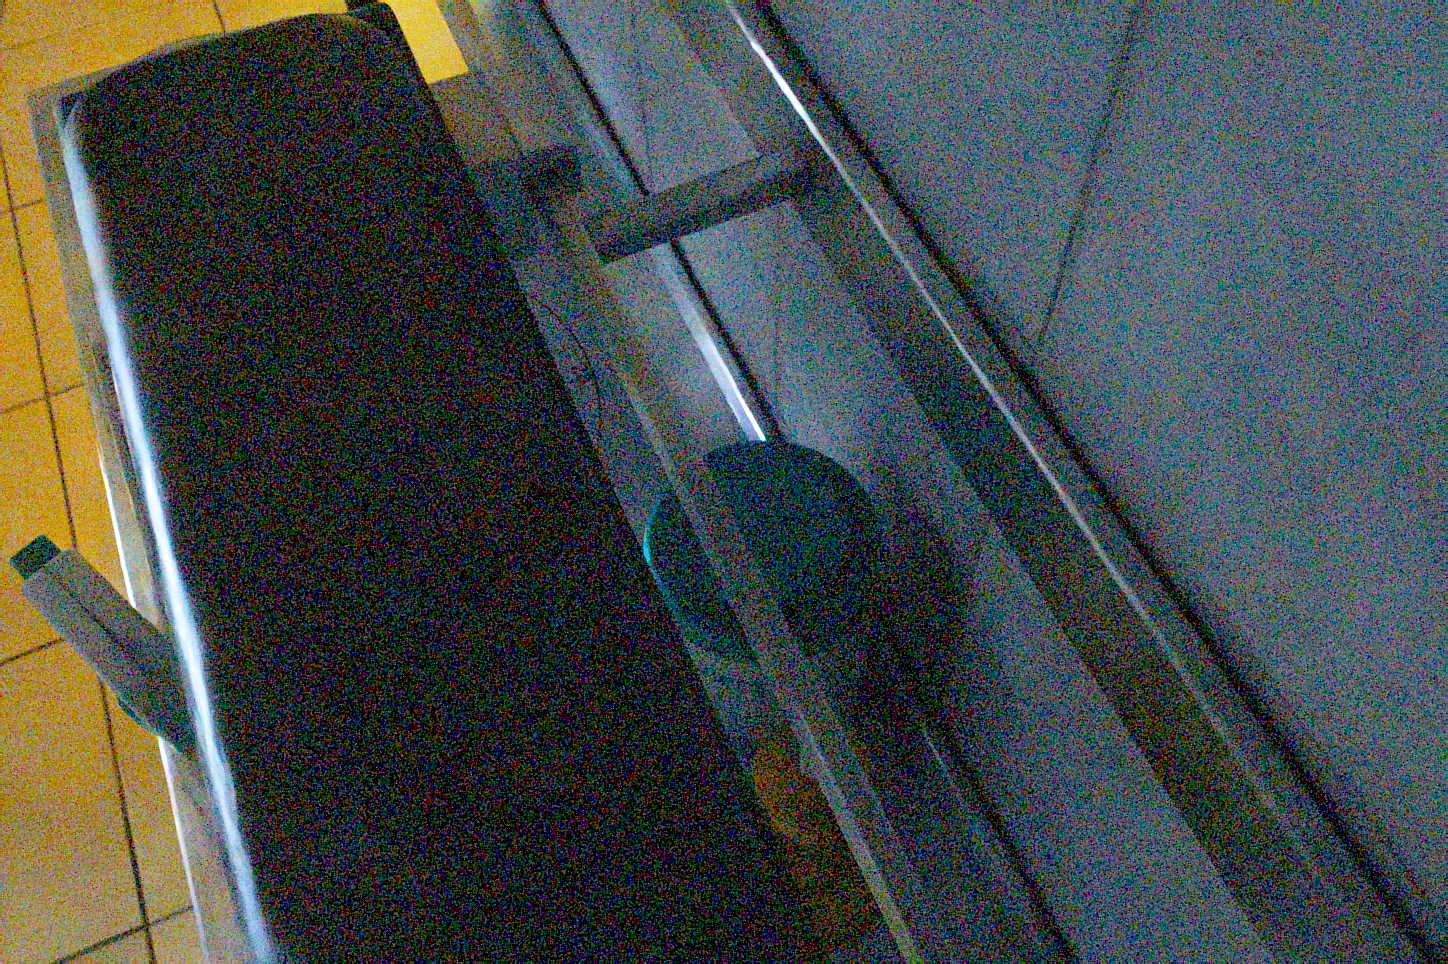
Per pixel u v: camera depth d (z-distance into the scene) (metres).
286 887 0.309
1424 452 0.268
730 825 0.315
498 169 0.497
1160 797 0.457
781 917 0.305
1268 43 0.267
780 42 0.519
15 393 1.922
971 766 0.664
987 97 0.388
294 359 0.394
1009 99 0.376
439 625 0.344
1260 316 0.303
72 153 0.449
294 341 0.398
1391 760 0.318
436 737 0.327
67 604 0.463
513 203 0.513
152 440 0.380
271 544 0.358
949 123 0.418
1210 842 0.395
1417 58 0.233
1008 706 0.575
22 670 1.682
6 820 1.576
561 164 0.508
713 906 0.303
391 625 0.344
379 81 0.462
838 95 0.499
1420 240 0.248
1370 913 0.334
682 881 0.307
